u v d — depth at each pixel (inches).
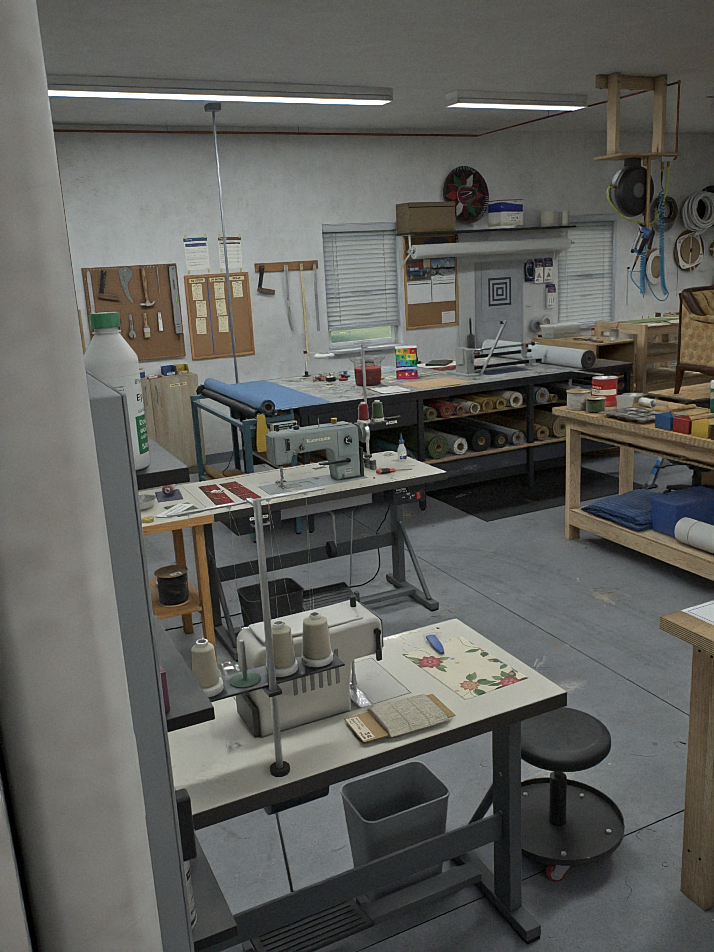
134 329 290.21
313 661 72.80
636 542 190.31
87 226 277.85
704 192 380.50
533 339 313.33
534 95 258.74
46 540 3.02
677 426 172.55
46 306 2.87
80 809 3.29
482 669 87.84
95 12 153.94
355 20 168.36
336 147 309.45
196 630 171.91
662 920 92.40
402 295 333.60
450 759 123.71
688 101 290.66
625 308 384.50
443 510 242.57
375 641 81.23
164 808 25.03
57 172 2.88
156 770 24.66
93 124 272.40
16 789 3.21
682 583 182.26
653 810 110.28
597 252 372.61
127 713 3.34
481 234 343.64
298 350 319.14
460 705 81.19
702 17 180.42
